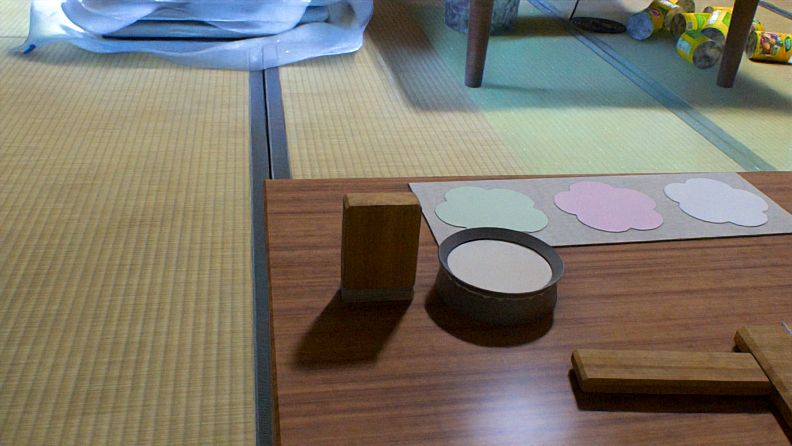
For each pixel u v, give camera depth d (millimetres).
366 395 370
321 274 459
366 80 1715
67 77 1613
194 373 833
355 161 1336
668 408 375
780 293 474
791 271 498
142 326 897
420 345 406
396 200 415
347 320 421
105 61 1718
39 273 977
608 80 1834
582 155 1426
